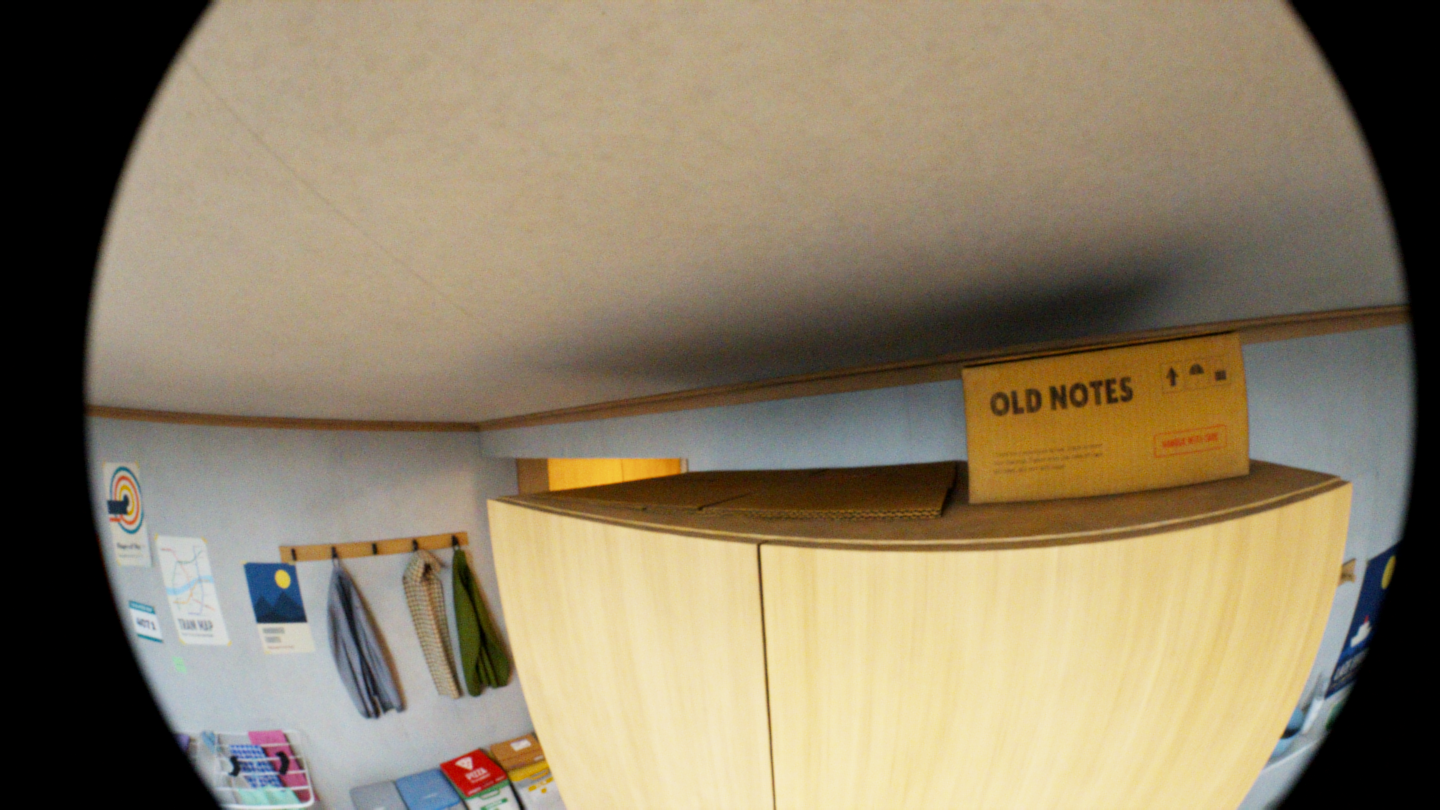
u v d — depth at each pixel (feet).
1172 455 0.775
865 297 1.303
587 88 0.386
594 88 0.389
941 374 2.554
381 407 3.155
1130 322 1.586
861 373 2.815
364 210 0.471
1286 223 0.350
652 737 1.228
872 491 1.514
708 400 3.536
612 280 1.024
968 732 0.692
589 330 1.469
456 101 0.339
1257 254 0.565
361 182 0.402
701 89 0.419
